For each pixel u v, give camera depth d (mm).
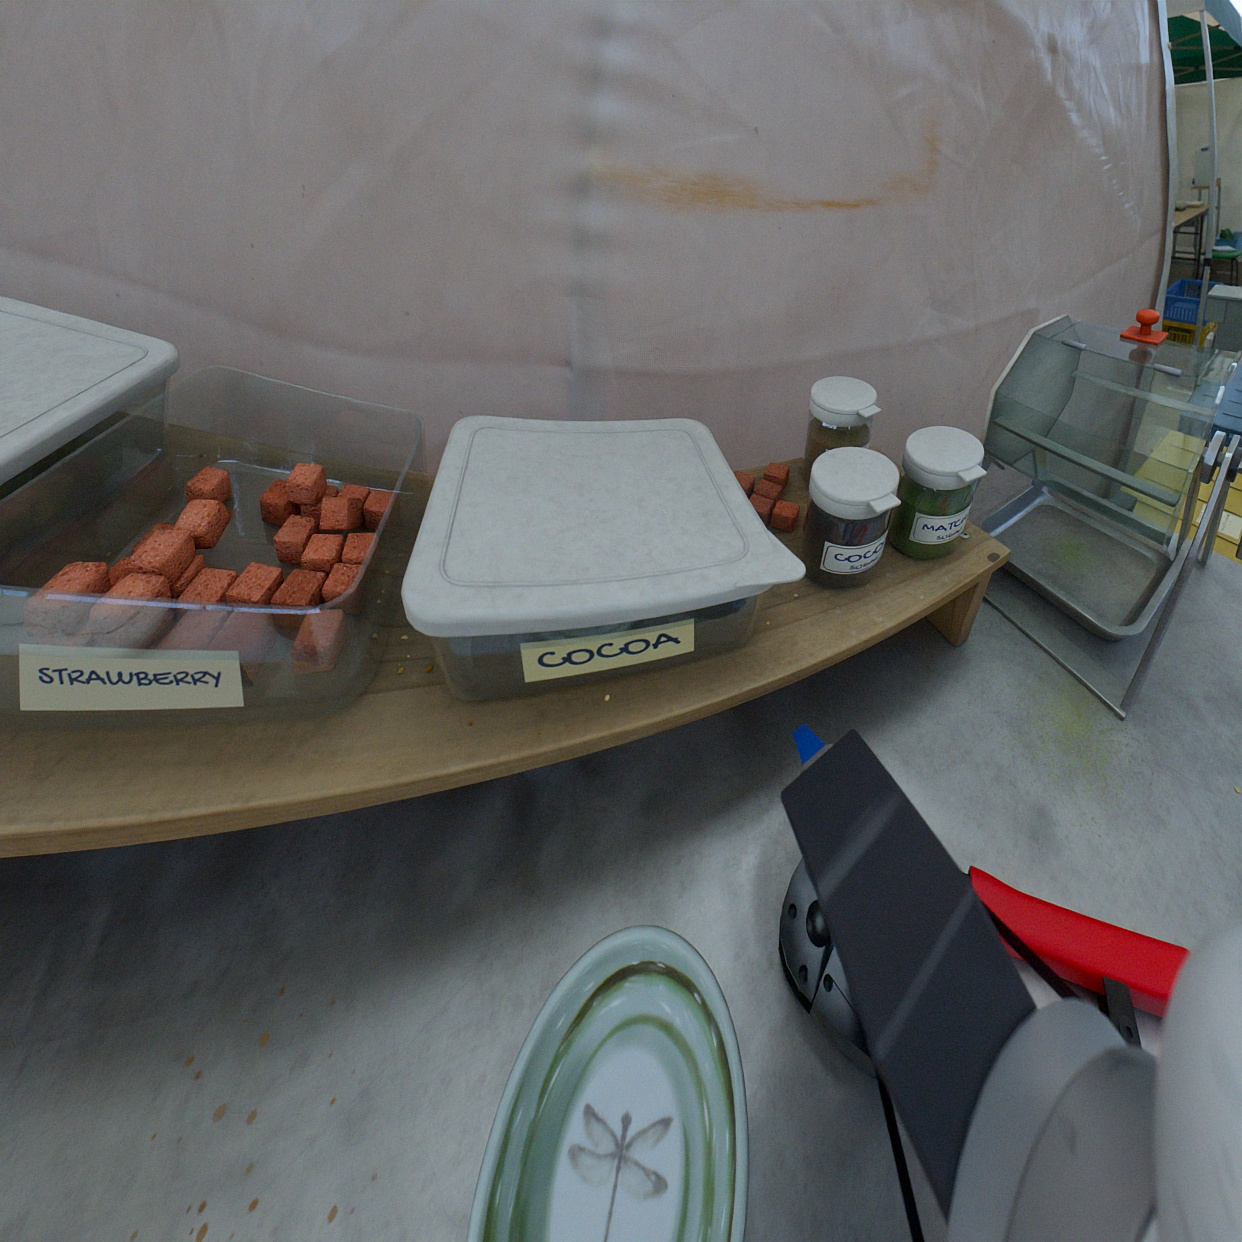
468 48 339
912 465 207
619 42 420
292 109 241
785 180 468
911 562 170
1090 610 125
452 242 299
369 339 233
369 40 289
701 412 365
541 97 371
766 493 235
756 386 399
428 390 250
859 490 179
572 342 332
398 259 267
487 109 340
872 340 485
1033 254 656
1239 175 3014
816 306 457
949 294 552
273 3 252
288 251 213
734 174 439
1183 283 1939
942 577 152
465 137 324
